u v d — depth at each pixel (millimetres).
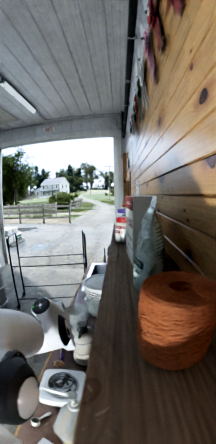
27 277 4049
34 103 2940
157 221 383
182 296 197
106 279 499
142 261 387
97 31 1340
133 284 449
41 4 863
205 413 114
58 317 558
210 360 193
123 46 1606
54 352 947
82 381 697
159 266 388
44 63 1825
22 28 1123
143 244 384
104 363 213
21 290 3407
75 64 1938
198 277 241
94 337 270
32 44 1413
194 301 183
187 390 153
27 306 2857
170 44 429
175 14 315
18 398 145
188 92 392
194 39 275
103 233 9103
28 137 4072
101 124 3958
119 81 2430
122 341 260
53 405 565
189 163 469
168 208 706
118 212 1230
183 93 426
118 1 916
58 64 1898
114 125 3947
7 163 33399
